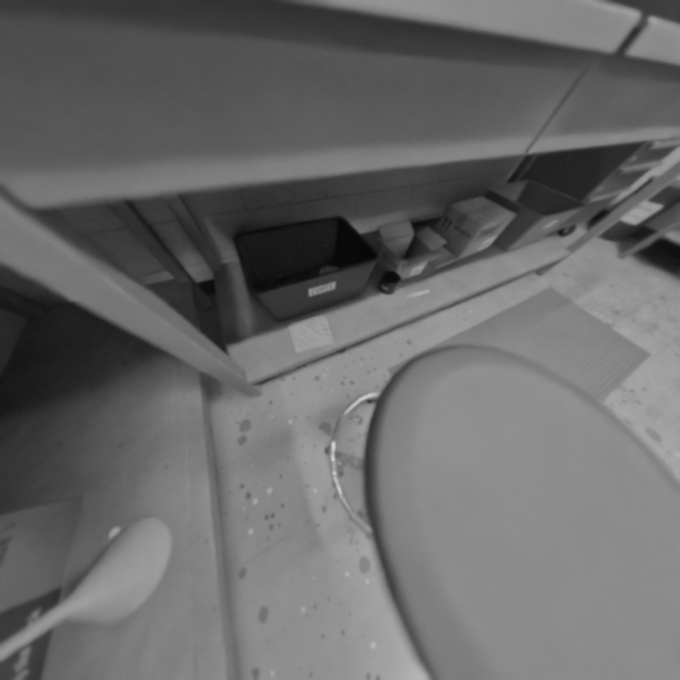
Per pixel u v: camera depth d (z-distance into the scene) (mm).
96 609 306
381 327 755
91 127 131
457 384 205
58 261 179
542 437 180
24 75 109
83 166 142
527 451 172
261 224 872
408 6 133
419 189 1095
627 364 955
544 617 121
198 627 351
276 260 812
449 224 996
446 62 184
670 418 821
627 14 198
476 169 1157
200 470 476
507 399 198
